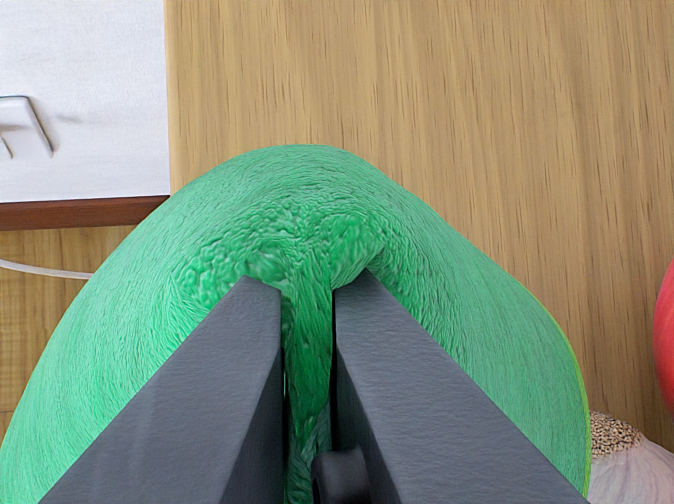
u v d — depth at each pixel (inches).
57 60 33.73
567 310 15.88
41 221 46.68
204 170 15.96
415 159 16.09
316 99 16.16
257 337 4.37
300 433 4.47
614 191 16.13
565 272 15.95
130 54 33.63
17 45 32.67
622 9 16.50
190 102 16.09
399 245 4.92
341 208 4.84
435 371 4.18
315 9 16.34
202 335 4.38
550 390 10.69
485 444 3.84
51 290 47.35
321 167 5.53
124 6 30.87
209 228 5.18
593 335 15.84
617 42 16.43
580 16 16.46
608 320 15.88
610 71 16.37
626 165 16.19
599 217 16.07
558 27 16.43
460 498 3.61
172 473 3.71
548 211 16.06
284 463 4.90
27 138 38.39
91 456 3.79
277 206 4.99
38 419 9.34
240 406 4.01
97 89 35.81
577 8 16.48
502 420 3.94
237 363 4.23
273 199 5.10
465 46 16.34
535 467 3.74
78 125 38.45
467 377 4.15
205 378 4.15
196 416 3.96
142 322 6.04
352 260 4.66
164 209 7.40
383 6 16.38
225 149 16.01
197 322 5.18
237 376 4.16
